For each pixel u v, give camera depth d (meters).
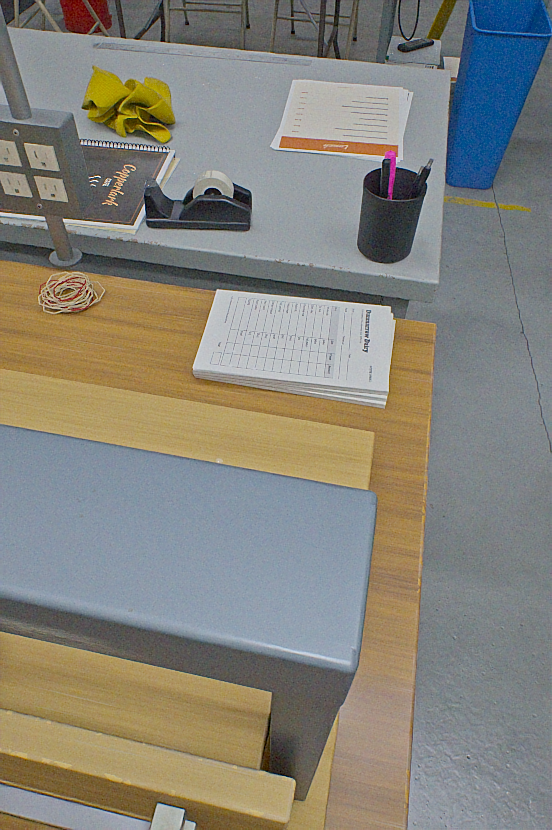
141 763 0.272
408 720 0.468
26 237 0.892
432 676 1.314
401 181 0.812
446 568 1.473
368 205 0.777
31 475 0.202
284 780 0.269
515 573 1.467
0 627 0.202
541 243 2.321
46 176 0.703
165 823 0.291
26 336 0.730
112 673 0.371
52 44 1.293
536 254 2.277
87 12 3.500
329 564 0.183
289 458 0.574
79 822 0.399
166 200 0.879
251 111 1.110
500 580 1.455
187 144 1.030
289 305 0.741
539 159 2.724
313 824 0.392
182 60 1.250
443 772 1.199
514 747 1.229
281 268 0.841
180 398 0.672
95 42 1.303
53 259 0.814
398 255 0.819
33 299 0.773
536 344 1.970
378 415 0.660
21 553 0.184
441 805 1.164
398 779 0.443
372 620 0.517
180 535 0.189
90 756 0.274
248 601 0.176
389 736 0.461
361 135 1.054
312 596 0.177
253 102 1.133
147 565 0.182
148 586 0.178
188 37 3.567
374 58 3.411
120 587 0.178
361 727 0.465
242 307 0.737
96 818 0.401
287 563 0.183
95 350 0.717
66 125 0.672
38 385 0.627
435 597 1.426
